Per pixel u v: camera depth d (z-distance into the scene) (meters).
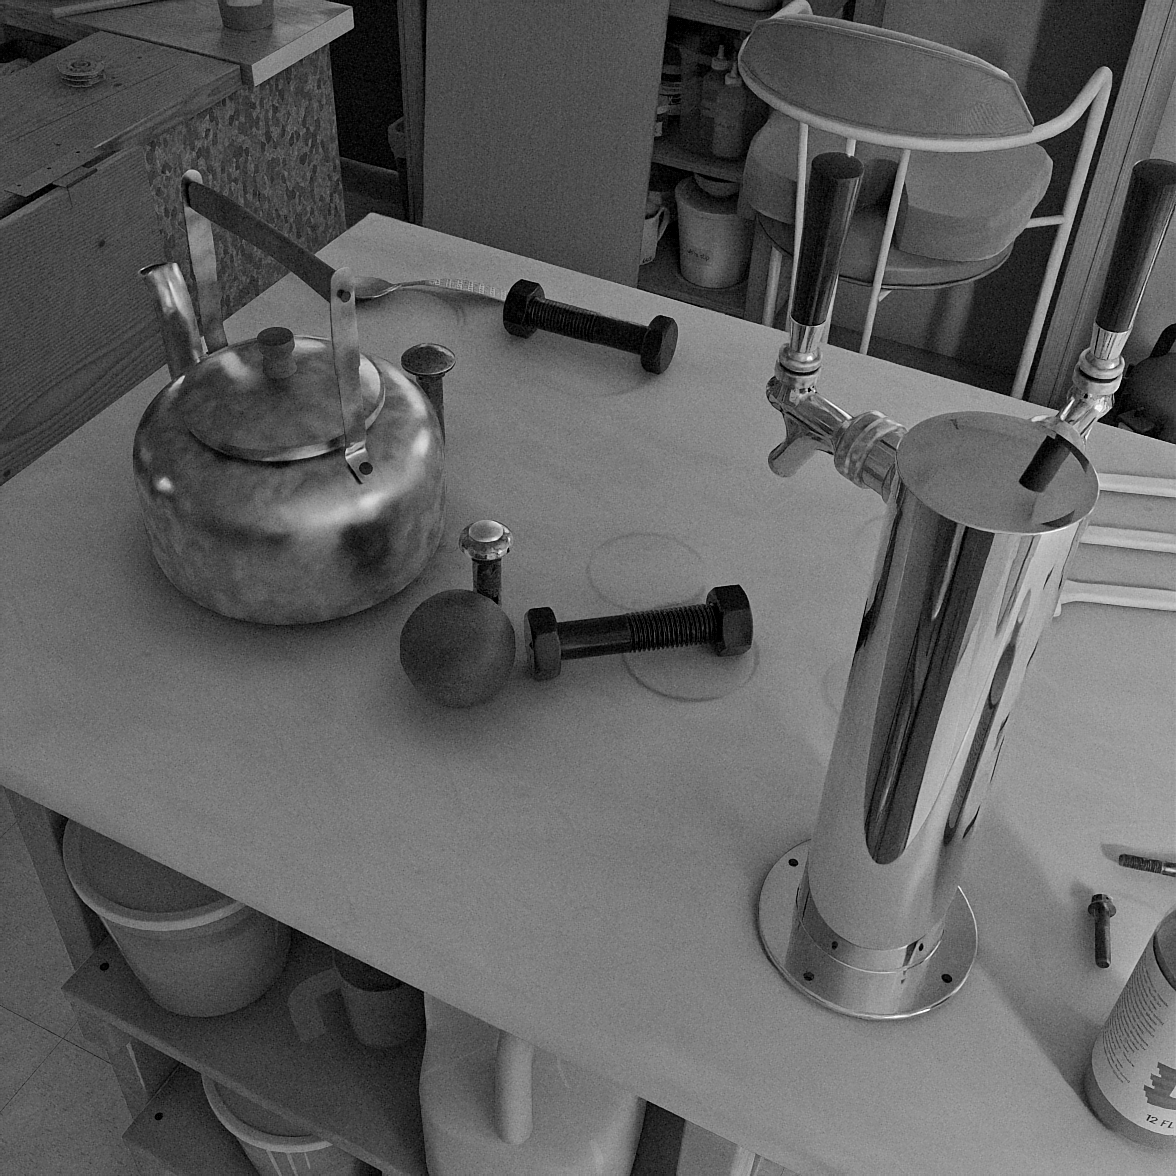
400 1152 1.040
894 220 1.899
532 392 1.115
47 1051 1.838
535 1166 0.929
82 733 0.838
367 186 3.633
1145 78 2.098
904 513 0.544
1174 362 2.246
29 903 2.004
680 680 0.887
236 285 2.485
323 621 0.916
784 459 0.641
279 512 0.831
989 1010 0.721
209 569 0.861
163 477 0.849
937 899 0.685
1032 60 2.680
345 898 0.759
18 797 1.040
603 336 1.135
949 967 0.732
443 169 2.696
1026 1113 0.680
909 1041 0.707
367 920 0.753
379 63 3.507
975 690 0.578
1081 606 0.951
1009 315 3.018
